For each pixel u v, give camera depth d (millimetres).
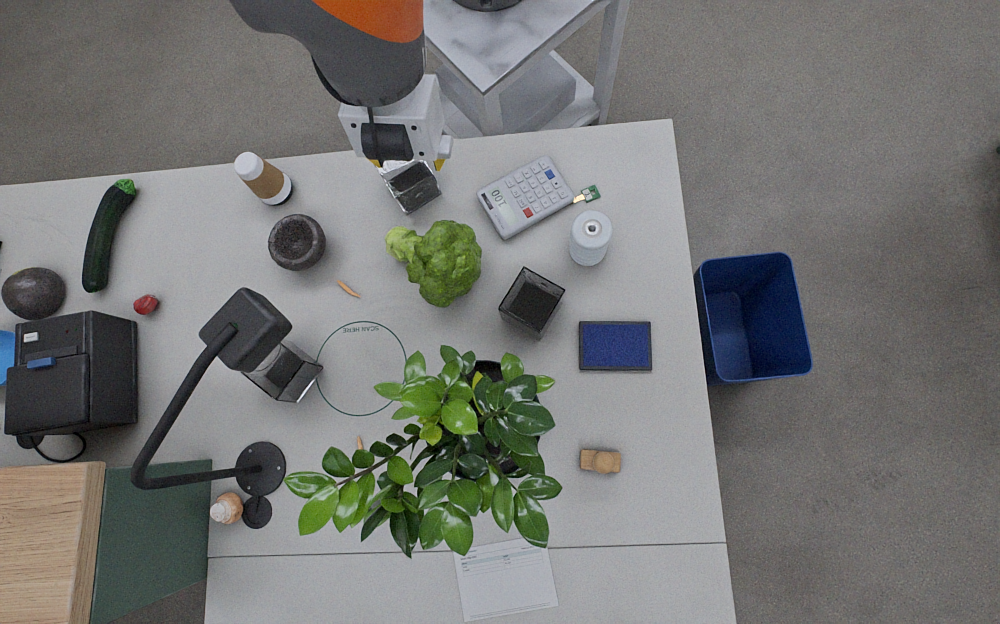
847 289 1576
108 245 999
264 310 549
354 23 408
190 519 855
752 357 1549
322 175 1002
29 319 991
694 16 1797
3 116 2021
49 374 854
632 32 1810
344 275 959
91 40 2046
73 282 1015
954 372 1503
